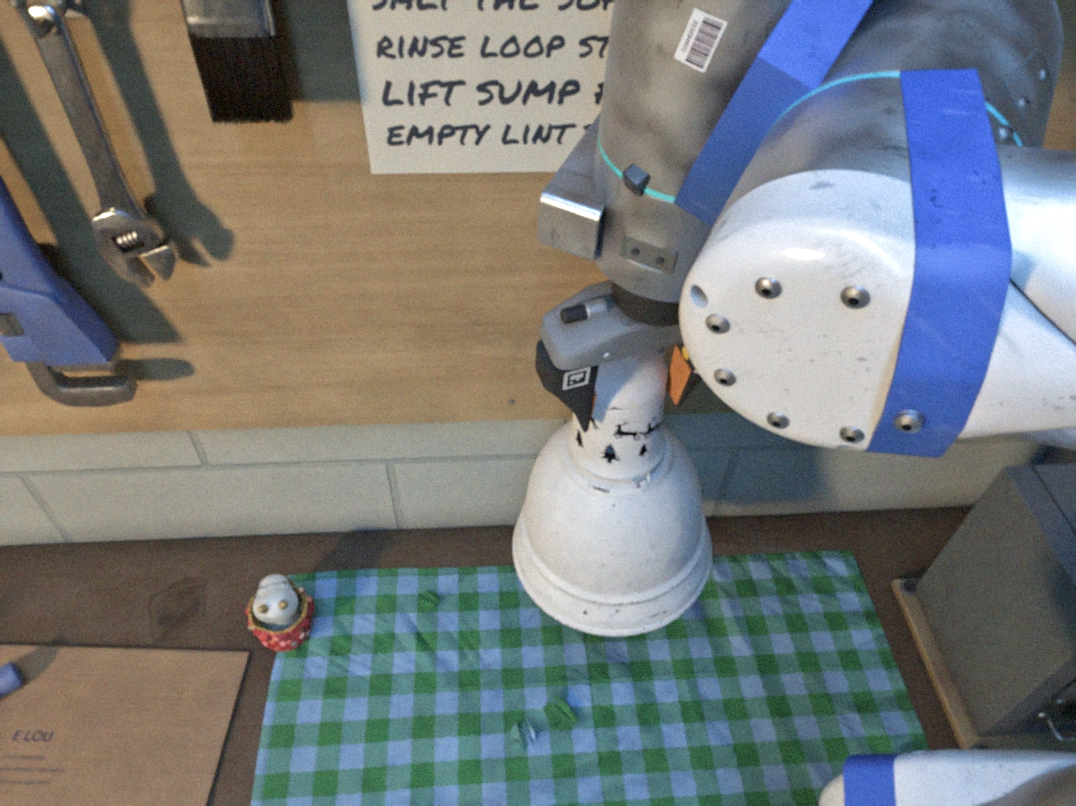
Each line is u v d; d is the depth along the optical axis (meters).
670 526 0.665
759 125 0.305
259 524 0.970
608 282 0.504
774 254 0.231
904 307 0.221
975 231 0.215
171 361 0.738
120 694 0.837
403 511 0.970
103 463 0.867
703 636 0.904
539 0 0.525
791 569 0.967
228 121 0.515
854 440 0.266
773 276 0.234
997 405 0.231
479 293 0.703
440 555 0.970
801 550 0.988
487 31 0.537
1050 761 0.379
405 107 0.572
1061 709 0.778
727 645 0.897
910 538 1.005
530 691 0.853
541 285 0.701
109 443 0.844
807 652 0.893
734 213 0.254
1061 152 0.230
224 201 0.619
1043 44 0.301
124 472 0.881
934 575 0.892
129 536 0.970
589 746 0.815
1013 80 0.275
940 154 0.234
